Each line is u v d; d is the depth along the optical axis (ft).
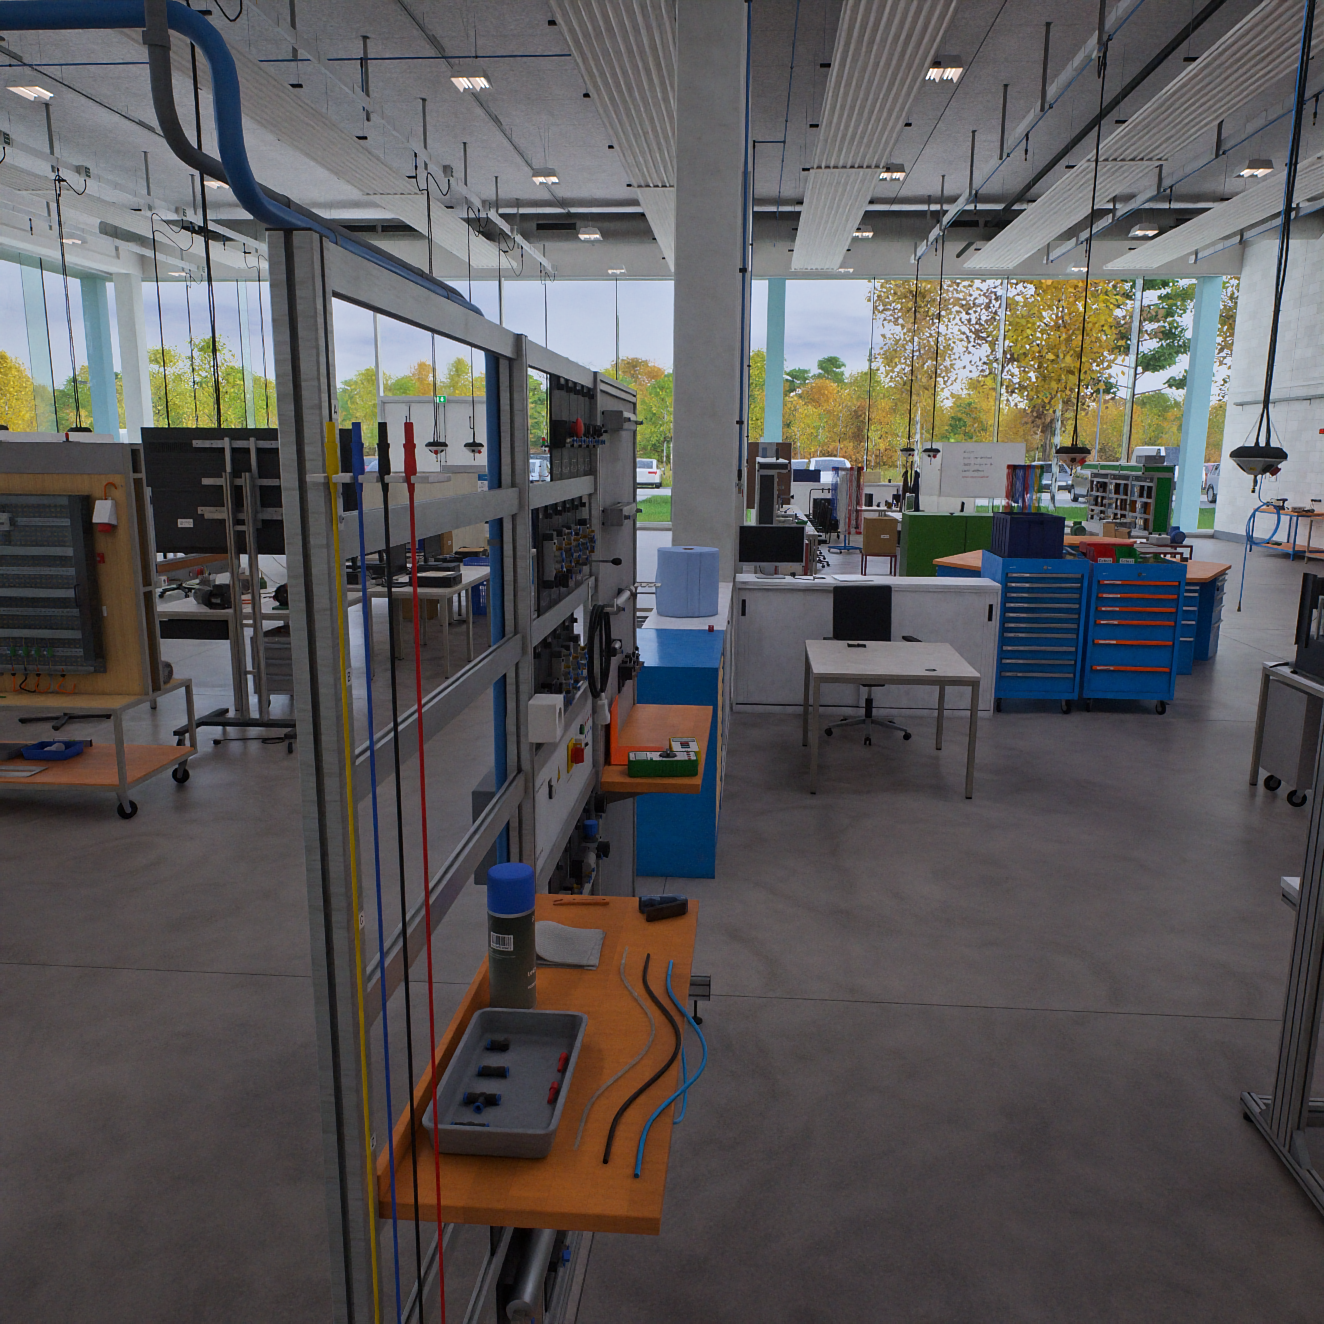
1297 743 19.815
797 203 57.293
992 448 78.194
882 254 81.426
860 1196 9.536
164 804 19.767
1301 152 57.417
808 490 83.763
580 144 57.019
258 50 43.819
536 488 6.244
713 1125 10.520
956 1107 10.840
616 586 10.012
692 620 20.225
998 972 13.655
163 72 2.812
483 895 15.871
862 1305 8.321
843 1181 9.730
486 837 5.231
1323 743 9.411
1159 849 17.931
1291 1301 8.395
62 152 59.416
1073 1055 11.791
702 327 24.993
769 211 70.700
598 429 7.891
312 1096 10.936
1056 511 118.758
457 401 85.945
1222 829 18.908
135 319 84.900
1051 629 26.663
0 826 18.563
